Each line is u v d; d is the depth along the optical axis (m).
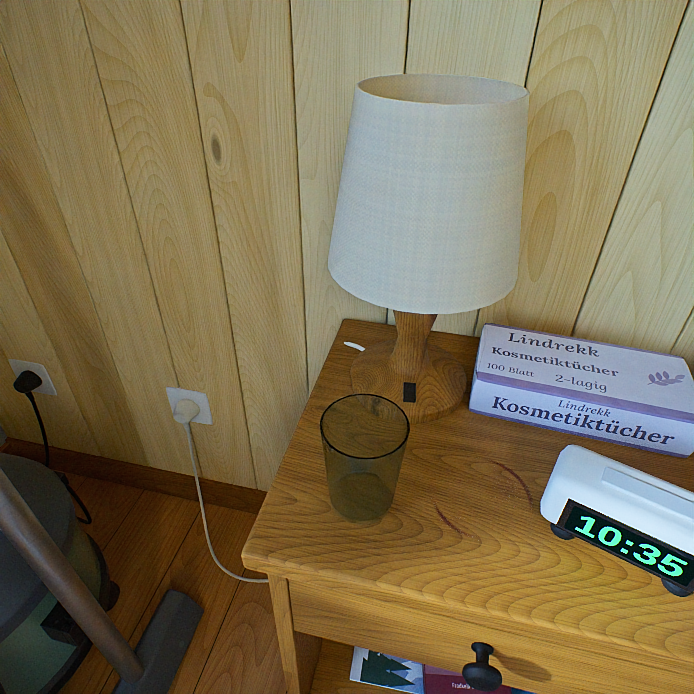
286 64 0.542
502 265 0.426
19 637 0.636
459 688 0.696
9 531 0.521
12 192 0.730
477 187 0.376
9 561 0.619
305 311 0.736
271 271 0.707
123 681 0.768
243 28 0.530
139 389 0.934
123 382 0.932
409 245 0.398
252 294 0.739
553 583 0.400
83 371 0.941
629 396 0.505
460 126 0.353
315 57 0.531
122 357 0.891
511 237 0.422
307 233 0.658
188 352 0.844
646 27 0.453
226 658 0.856
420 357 0.551
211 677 0.833
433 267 0.403
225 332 0.797
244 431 0.935
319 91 0.550
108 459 1.102
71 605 0.619
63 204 0.722
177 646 0.839
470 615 0.388
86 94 0.615
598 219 0.562
